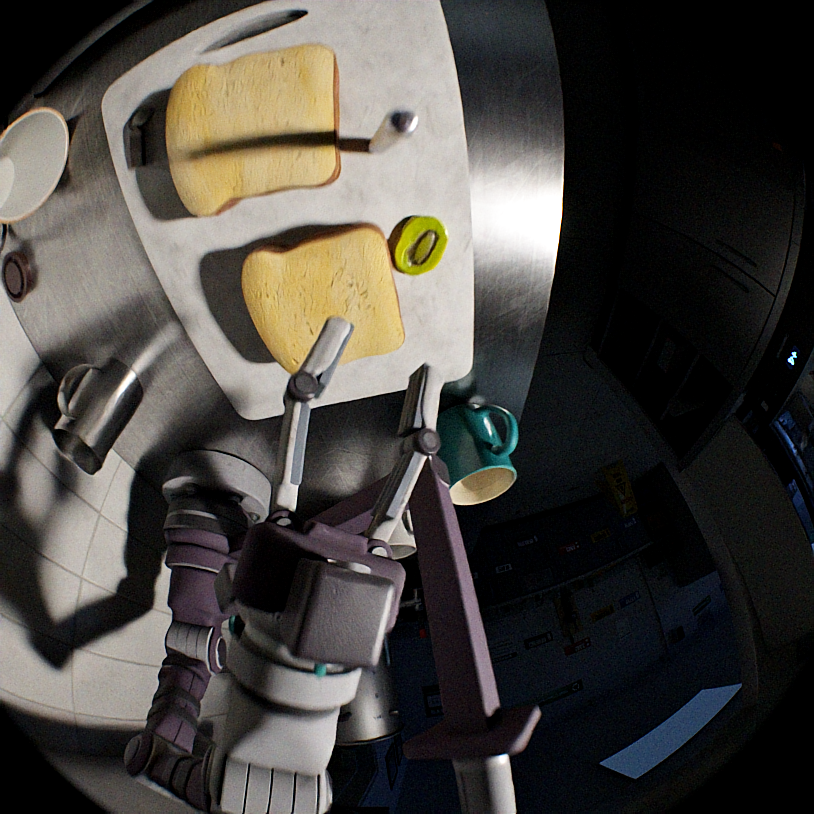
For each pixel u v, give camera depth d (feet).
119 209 0.437
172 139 0.295
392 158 0.498
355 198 0.561
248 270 0.550
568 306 4.103
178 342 0.782
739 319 1.447
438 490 0.589
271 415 1.018
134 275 0.589
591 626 8.182
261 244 0.604
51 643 0.332
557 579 8.431
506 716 0.306
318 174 0.431
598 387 5.608
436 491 0.587
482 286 0.795
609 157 2.259
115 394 0.716
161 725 0.311
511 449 0.916
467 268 0.717
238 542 1.027
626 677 6.048
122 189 0.383
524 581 8.660
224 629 1.549
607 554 8.541
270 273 0.565
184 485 1.076
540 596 8.722
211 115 0.287
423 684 7.989
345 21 0.213
